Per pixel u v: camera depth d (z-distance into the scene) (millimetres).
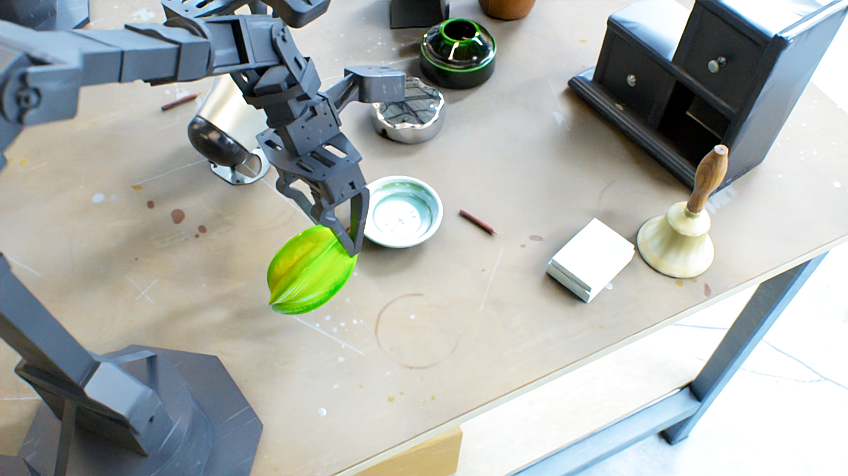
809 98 1016
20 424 724
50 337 496
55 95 385
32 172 900
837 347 1716
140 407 573
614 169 933
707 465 1550
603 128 972
